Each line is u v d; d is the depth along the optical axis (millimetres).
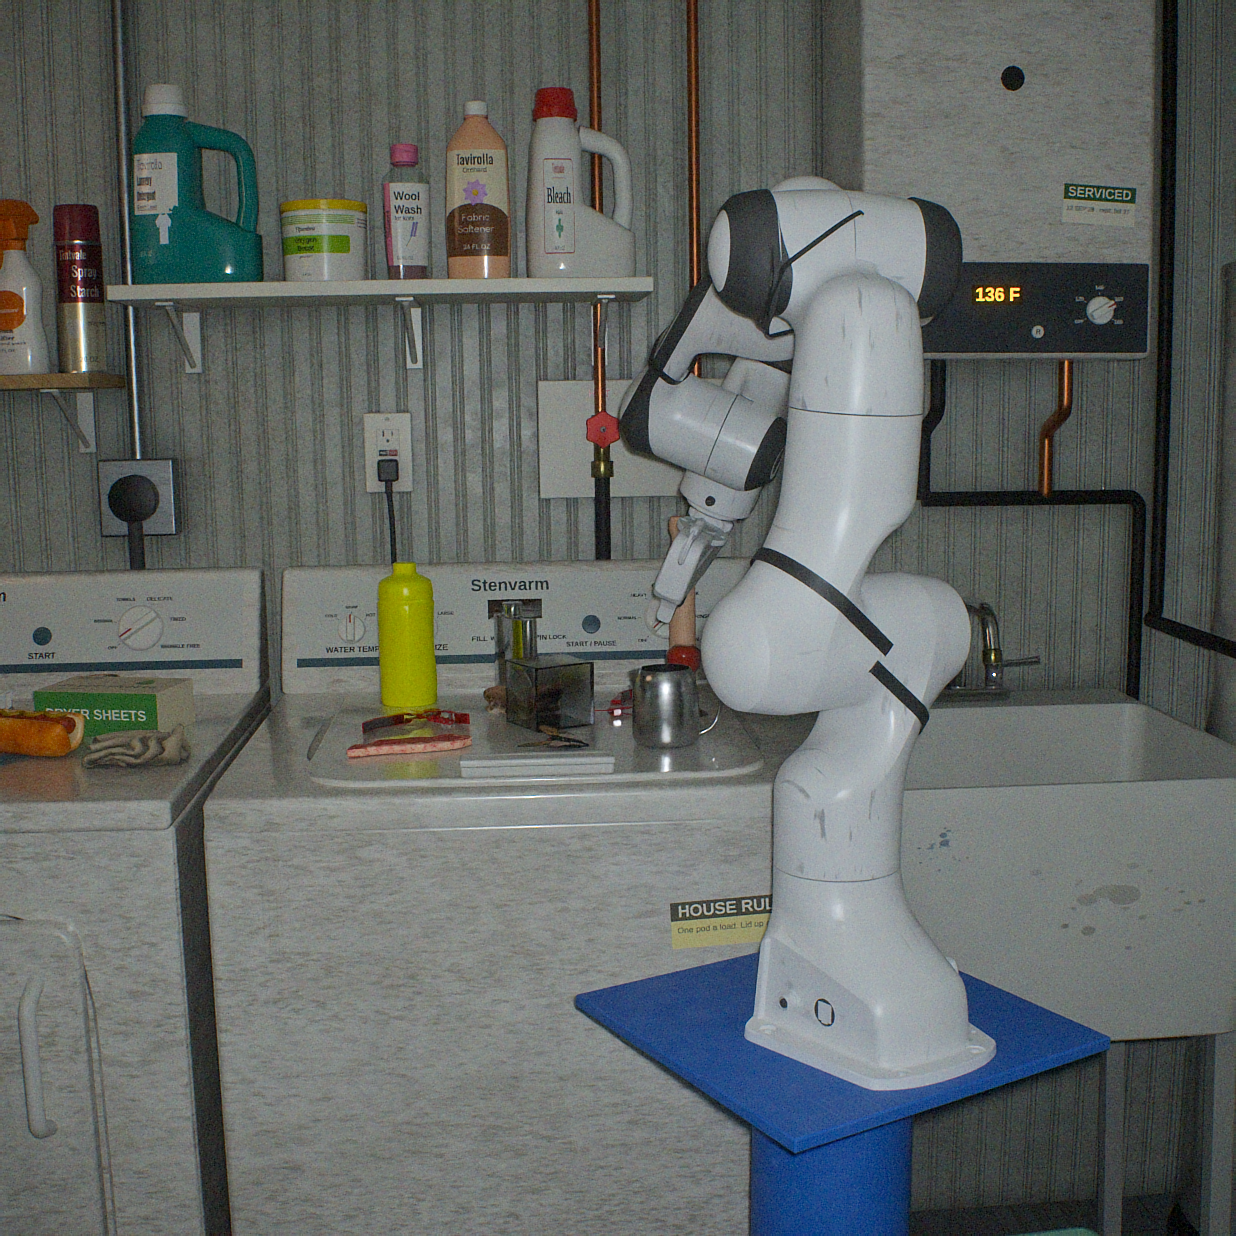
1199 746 2059
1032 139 1980
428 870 1576
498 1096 1620
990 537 2336
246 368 2225
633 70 2194
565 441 2252
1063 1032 1311
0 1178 1587
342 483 2260
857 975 1251
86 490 2237
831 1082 1226
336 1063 1603
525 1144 1631
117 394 2218
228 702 2049
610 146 2090
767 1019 1327
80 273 2085
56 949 1552
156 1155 1617
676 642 2024
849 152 2046
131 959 1581
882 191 1979
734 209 1264
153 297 1978
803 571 1227
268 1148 1613
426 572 2144
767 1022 1324
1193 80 2247
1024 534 2338
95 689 1853
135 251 2043
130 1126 1610
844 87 2062
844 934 1274
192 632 2117
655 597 2144
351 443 2252
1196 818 1817
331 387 2237
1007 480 2324
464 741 1738
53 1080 1573
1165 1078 2498
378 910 1580
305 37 2157
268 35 2154
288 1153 1615
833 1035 1268
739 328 1465
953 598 1319
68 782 1624
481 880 1582
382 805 1559
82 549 2250
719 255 1273
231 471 2246
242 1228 1625
